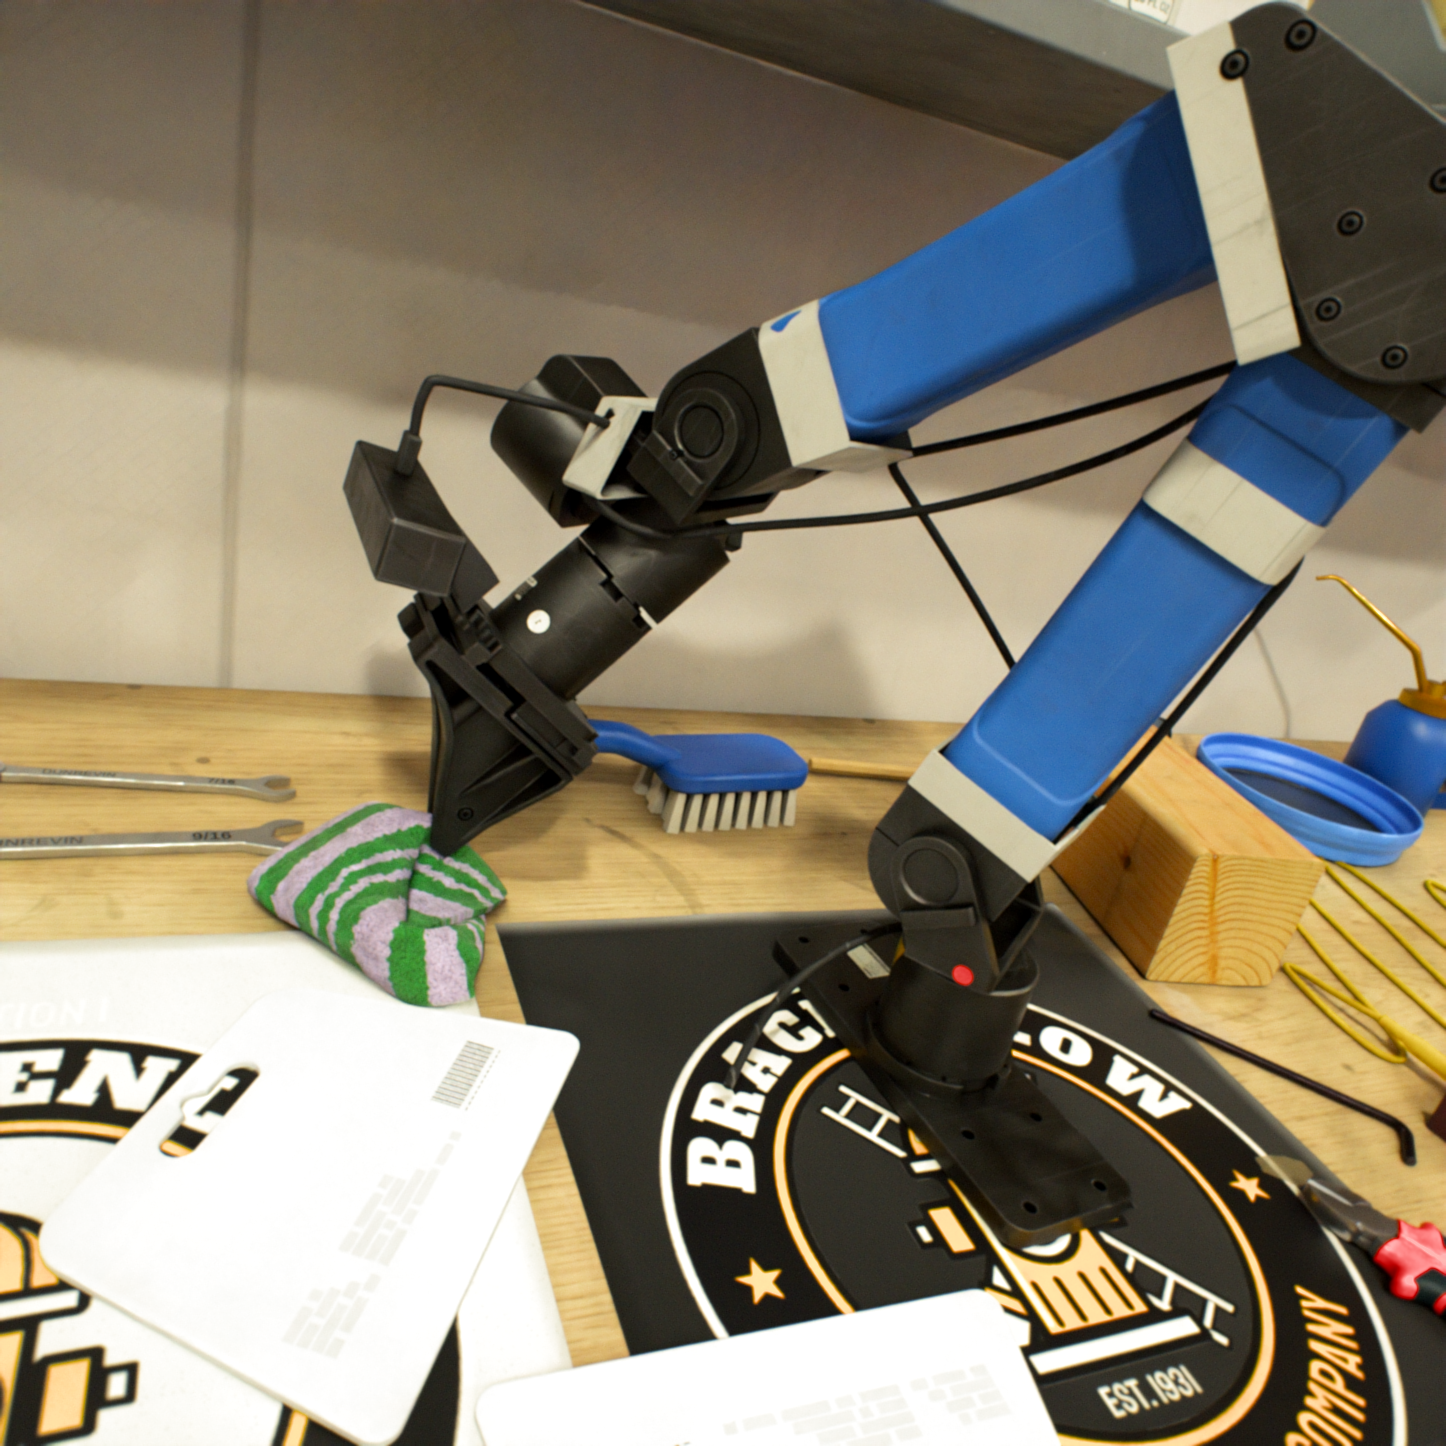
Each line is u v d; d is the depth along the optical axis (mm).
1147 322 864
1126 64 482
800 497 823
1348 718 1185
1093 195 375
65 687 671
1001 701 436
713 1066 492
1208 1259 453
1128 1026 595
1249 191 335
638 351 729
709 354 452
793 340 432
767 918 610
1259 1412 391
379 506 435
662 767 672
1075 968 636
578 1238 394
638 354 730
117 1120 394
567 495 513
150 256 607
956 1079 489
